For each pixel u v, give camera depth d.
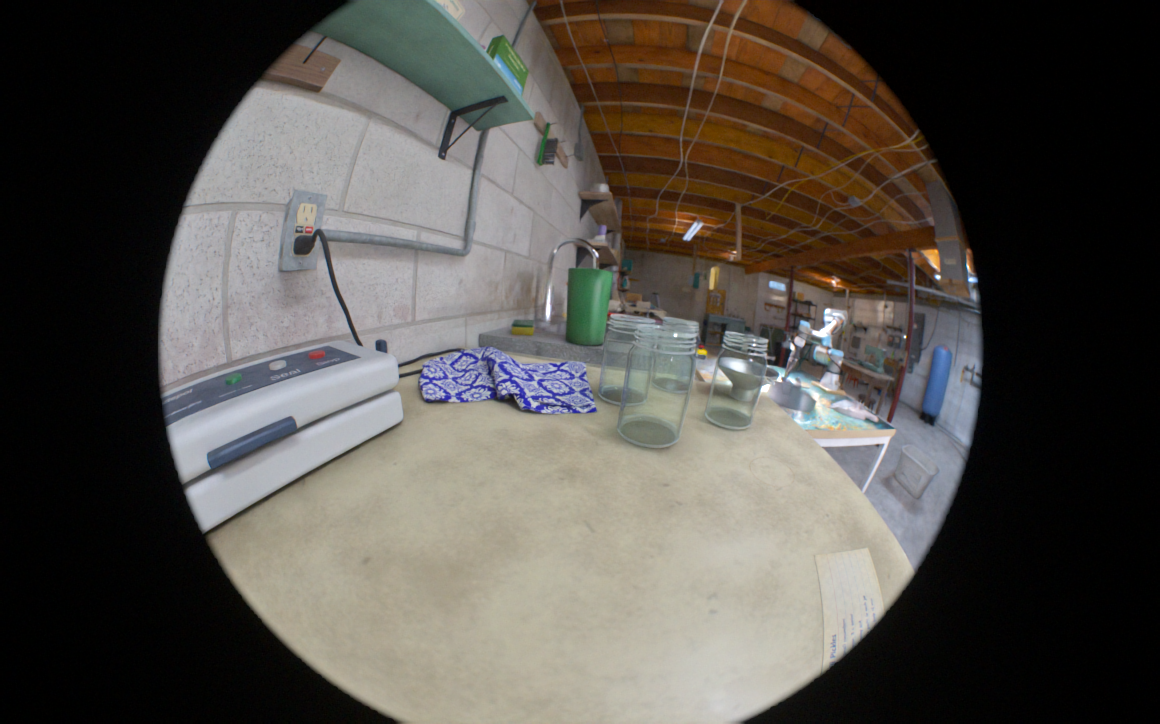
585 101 1.254
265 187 0.111
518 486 0.203
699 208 3.279
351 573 0.073
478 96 0.361
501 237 0.800
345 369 0.180
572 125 1.236
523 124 0.731
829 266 3.389
